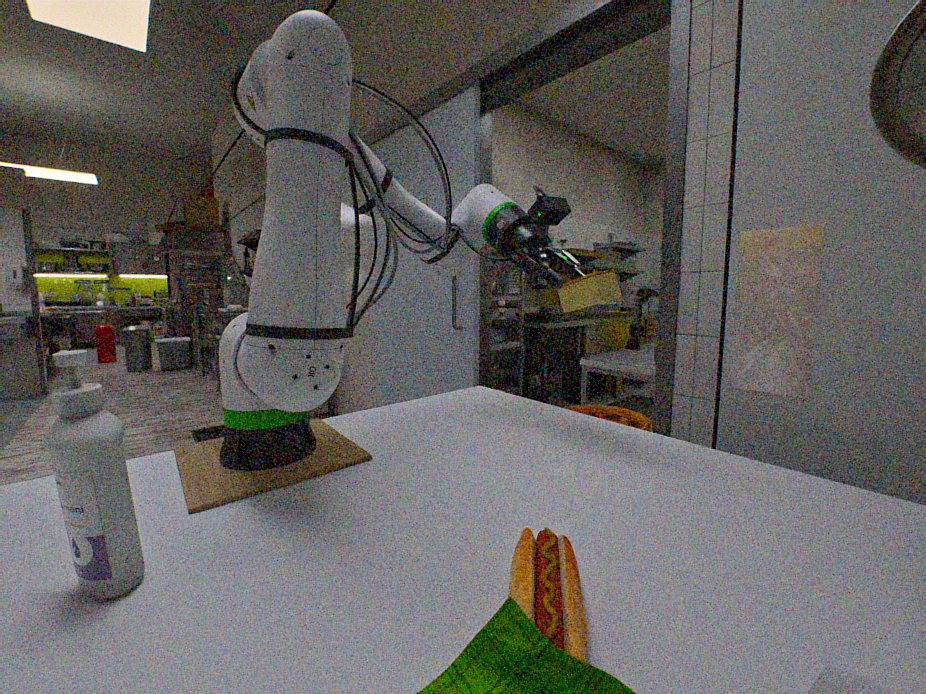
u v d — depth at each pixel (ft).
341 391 11.002
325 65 1.566
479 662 0.958
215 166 23.540
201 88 18.162
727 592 1.234
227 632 1.083
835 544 1.461
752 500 1.787
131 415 11.434
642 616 1.146
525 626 0.899
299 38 1.521
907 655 0.996
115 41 8.409
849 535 1.514
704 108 3.763
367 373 9.683
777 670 0.968
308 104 1.546
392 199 2.500
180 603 1.182
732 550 1.438
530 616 0.977
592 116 13.374
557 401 12.510
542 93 11.828
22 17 13.041
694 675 0.961
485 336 6.881
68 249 24.367
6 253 12.542
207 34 14.277
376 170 2.380
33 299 13.046
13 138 22.978
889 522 1.595
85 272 24.991
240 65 16.334
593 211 15.752
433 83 6.931
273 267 1.547
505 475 2.047
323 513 1.687
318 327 1.605
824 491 1.858
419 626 1.113
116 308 26.860
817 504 1.744
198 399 13.202
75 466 1.104
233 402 2.018
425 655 1.022
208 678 0.948
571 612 0.994
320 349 1.619
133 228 27.154
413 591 1.246
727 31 3.567
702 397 3.963
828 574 1.304
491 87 5.859
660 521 1.629
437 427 2.771
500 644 0.927
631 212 17.877
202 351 16.753
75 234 25.198
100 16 7.608
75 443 1.097
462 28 6.267
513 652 0.904
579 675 0.869
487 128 6.524
